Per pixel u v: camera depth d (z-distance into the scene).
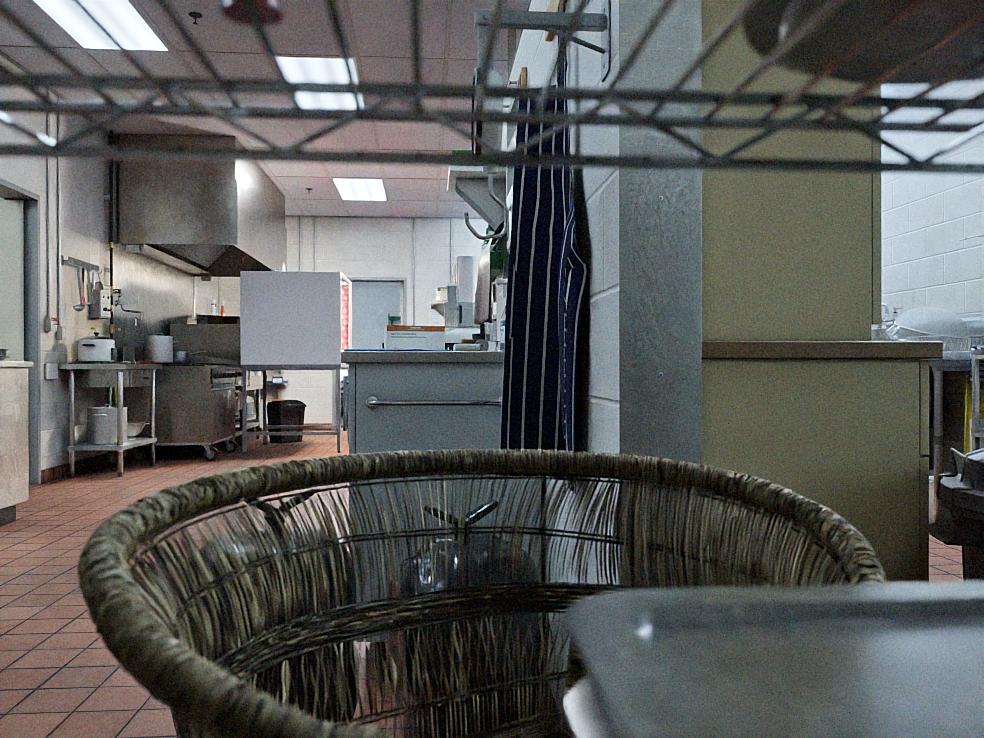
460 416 2.282
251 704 0.457
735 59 1.480
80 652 2.509
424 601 0.953
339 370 8.527
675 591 0.337
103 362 7.115
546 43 2.275
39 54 5.694
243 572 0.787
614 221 1.454
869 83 0.361
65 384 6.675
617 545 0.990
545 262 1.852
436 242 11.811
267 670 1.665
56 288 6.515
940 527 1.360
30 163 6.090
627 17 1.412
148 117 7.115
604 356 1.537
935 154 0.398
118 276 7.820
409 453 0.999
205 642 0.711
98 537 0.600
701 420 1.424
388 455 0.988
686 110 1.420
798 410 1.491
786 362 1.489
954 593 0.333
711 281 1.477
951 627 0.310
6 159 5.743
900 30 0.328
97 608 0.517
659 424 1.418
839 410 1.497
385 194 10.208
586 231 1.709
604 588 0.989
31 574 3.467
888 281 6.010
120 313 7.870
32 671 2.351
